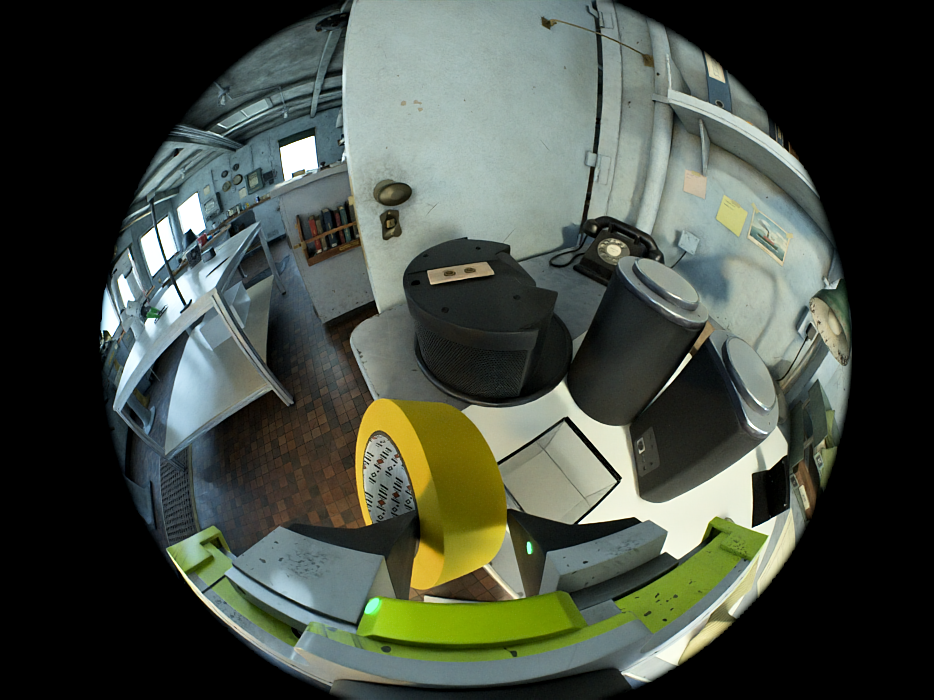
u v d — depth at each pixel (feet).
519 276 0.897
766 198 0.557
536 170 1.744
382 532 0.214
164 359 3.824
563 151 1.718
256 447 2.811
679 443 0.509
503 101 1.124
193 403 2.314
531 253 2.429
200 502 1.585
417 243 1.644
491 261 0.977
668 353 0.557
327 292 4.338
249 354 2.479
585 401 0.865
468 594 1.817
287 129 6.594
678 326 0.496
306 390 3.730
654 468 0.604
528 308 0.750
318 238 3.155
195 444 2.368
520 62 0.854
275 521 2.055
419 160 1.220
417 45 0.529
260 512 2.063
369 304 5.212
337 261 4.089
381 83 0.684
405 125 0.991
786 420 0.644
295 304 5.557
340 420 3.401
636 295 0.557
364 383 3.908
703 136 0.632
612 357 0.696
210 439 2.601
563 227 2.449
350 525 2.323
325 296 4.358
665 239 1.857
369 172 1.101
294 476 2.644
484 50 0.700
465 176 1.477
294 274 6.843
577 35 0.581
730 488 0.543
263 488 2.361
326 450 3.029
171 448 1.477
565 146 1.683
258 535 1.772
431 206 1.507
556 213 2.243
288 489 2.477
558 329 1.222
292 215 2.936
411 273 0.908
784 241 0.570
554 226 2.357
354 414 3.495
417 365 1.087
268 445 2.893
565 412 0.924
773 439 0.603
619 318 0.634
